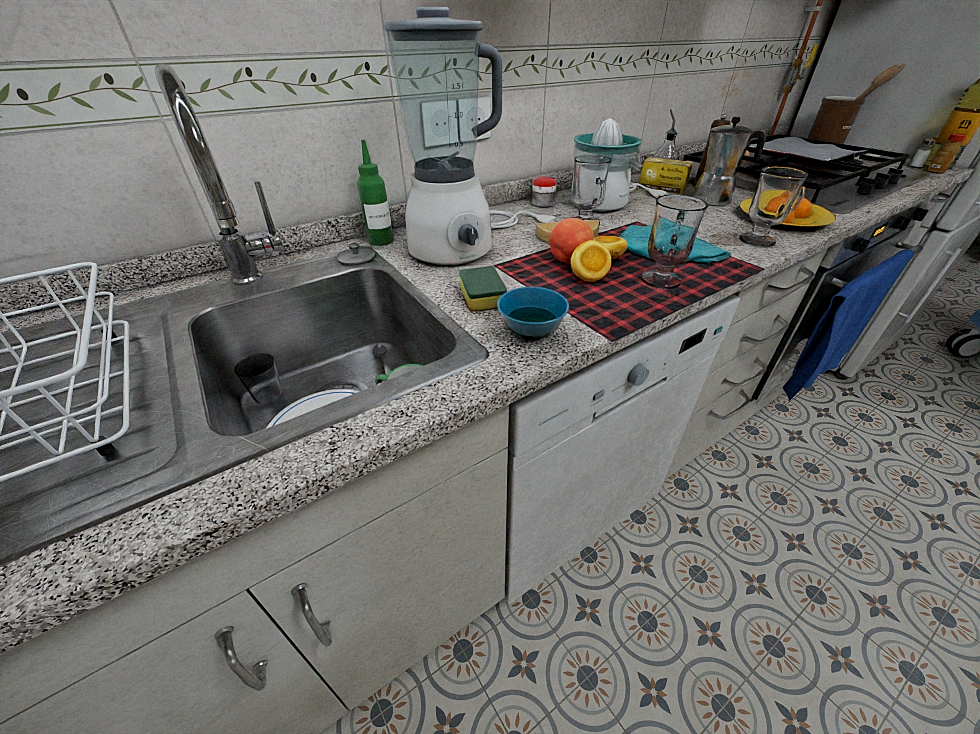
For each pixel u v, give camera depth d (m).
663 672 1.052
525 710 0.996
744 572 1.244
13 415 0.388
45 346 0.628
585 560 1.275
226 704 0.617
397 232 0.959
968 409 1.764
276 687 0.670
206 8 0.641
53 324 0.662
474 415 0.530
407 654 0.893
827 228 0.961
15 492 0.429
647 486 1.225
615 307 0.694
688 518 1.381
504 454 0.696
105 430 0.495
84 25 0.584
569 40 0.999
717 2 1.191
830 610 1.161
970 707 0.994
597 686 1.031
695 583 1.220
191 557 0.397
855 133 1.557
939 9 1.296
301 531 0.519
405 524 0.639
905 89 1.414
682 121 1.362
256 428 0.720
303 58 0.737
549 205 1.086
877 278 1.166
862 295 1.179
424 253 0.804
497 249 0.882
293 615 0.598
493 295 0.678
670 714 0.988
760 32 1.353
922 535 1.330
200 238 0.788
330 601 0.632
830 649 1.089
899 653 1.081
